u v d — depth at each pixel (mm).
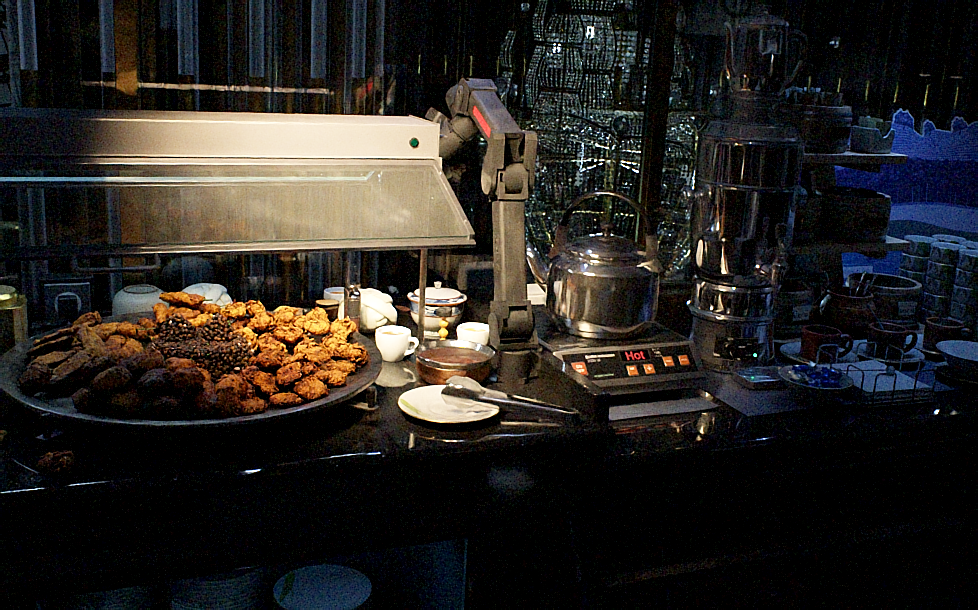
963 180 2985
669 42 2508
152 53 2250
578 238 2094
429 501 1642
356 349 1774
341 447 1562
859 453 1949
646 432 1858
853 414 2014
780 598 2003
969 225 3012
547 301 2095
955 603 2214
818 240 2516
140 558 1478
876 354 2359
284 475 1491
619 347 2004
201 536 1506
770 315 2215
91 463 1457
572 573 1789
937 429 2023
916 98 5222
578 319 2026
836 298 2488
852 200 2501
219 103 2349
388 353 1958
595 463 1740
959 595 2213
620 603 1848
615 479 1776
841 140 2427
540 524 1742
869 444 1989
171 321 1738
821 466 1919
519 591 1754
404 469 1610
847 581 2065
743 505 1906
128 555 1470
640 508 1813
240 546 1534
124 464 1460
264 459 1504
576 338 2038
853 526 2040
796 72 2171
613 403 1990
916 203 2923
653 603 1879
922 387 2093
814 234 2478
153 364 1552
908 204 2912
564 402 1811
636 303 2023
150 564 1486
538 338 2027
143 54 2247
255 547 1544
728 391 2098
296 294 2418
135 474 1430
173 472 1443
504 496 1695
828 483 1978
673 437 1842
